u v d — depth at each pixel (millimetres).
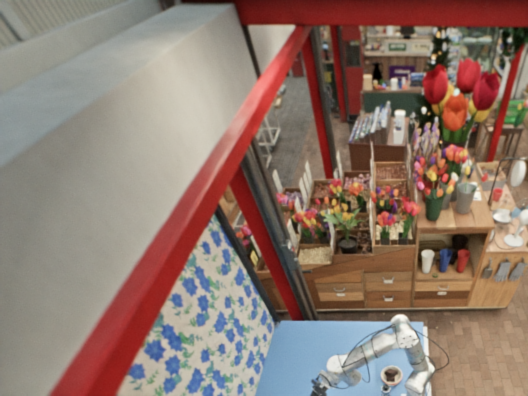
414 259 2784
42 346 492
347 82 5953
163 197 769
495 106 7113
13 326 455
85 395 311
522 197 4902
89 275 573
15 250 459
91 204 580
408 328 1373
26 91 615
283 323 2431
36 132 508
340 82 5960
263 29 1448
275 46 1607
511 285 3113
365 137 4334
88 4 886
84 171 568
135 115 687
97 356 333
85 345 341
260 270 2942
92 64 719
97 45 812
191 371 1425
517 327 3391
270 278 2927
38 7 756
